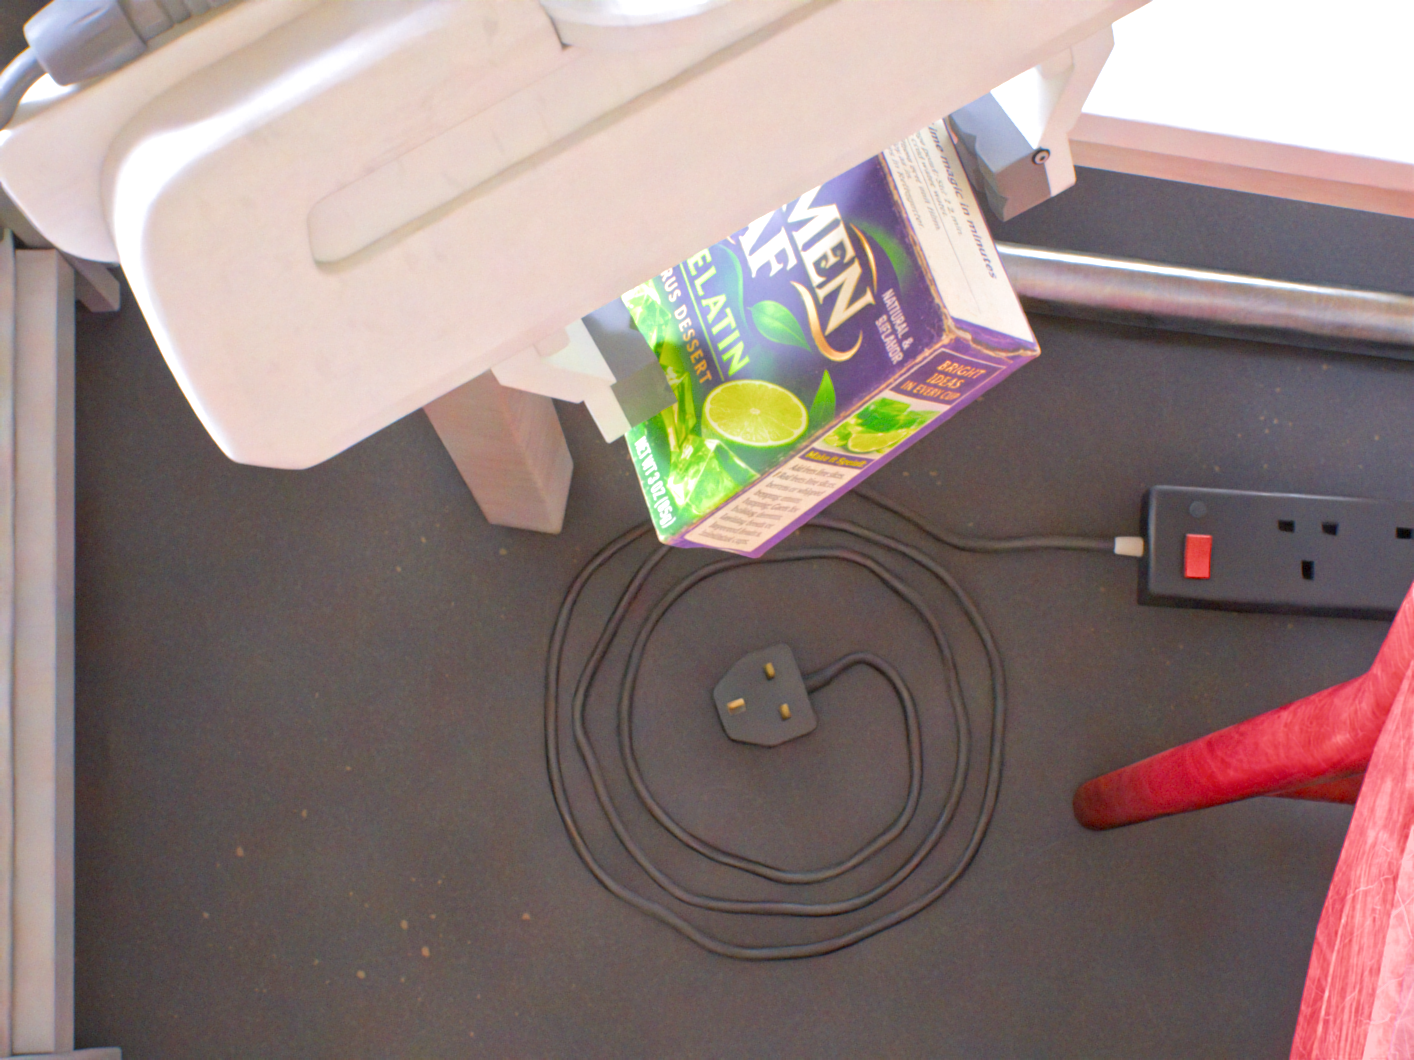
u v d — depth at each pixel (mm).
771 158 381
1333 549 1260
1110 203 1333
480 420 1040
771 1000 1259
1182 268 1281
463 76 339
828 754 1281
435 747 1285
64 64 325
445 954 1266
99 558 1307
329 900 1272
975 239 424
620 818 1274
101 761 1287
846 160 389
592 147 362
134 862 1277
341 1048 1258
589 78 354
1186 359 1317
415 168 353
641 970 1263
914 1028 1255
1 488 1162
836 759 1281
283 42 336
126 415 1321
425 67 336
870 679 1288
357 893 1272
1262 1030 1252
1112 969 1259
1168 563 1260
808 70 369
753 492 431
